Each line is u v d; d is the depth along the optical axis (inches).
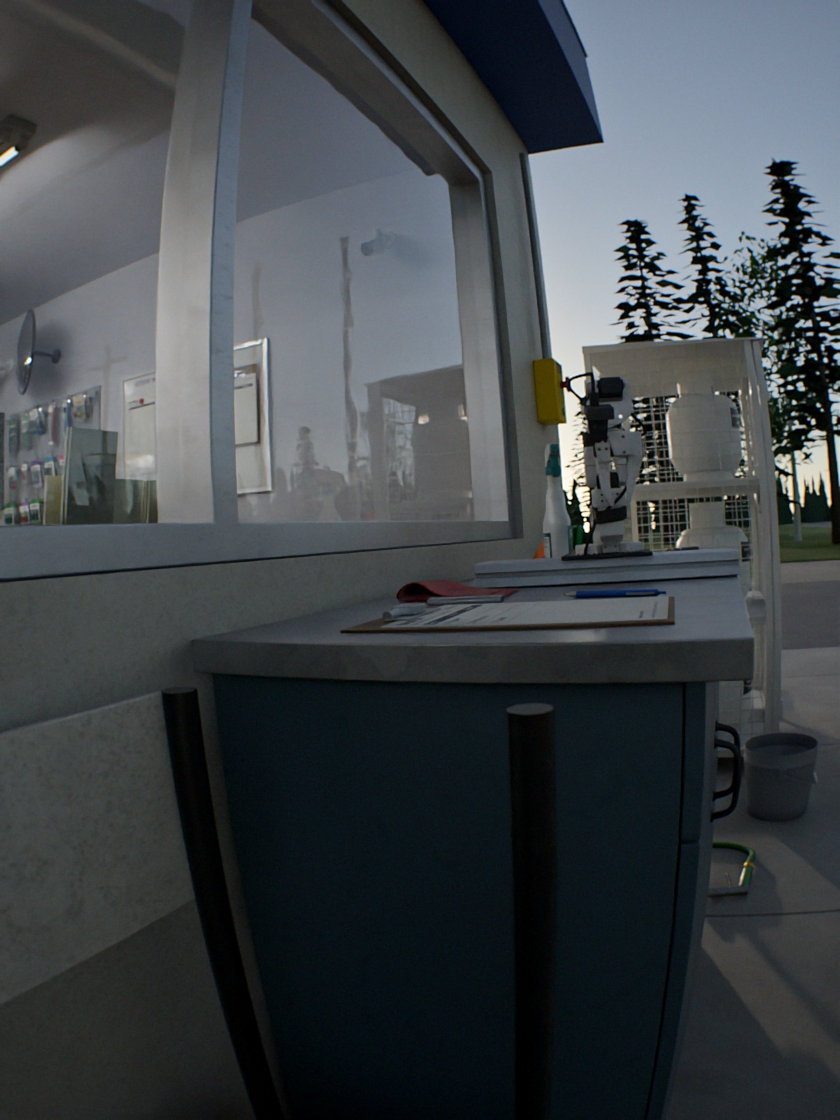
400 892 26.69
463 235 78.11
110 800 19.88
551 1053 18.20
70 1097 18.79
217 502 34.05
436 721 25.79
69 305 129.77
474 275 77.85
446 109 65.03
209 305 33.69
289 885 28.81
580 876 23.84
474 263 77.78
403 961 26.82
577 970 23.92
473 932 25.54
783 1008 43.77
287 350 108.49
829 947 50.78
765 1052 38.75
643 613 27.08
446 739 25.67
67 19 50.02
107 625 25.83
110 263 120.00
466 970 25.72
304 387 107.46
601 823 23.52
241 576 34.00
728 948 55.37
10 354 138.55
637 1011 22.97
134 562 28.69
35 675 22.30
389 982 27.14
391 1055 27.37
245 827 29.54
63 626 23.74
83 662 24.51
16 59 53.80
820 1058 35.85
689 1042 42.56
